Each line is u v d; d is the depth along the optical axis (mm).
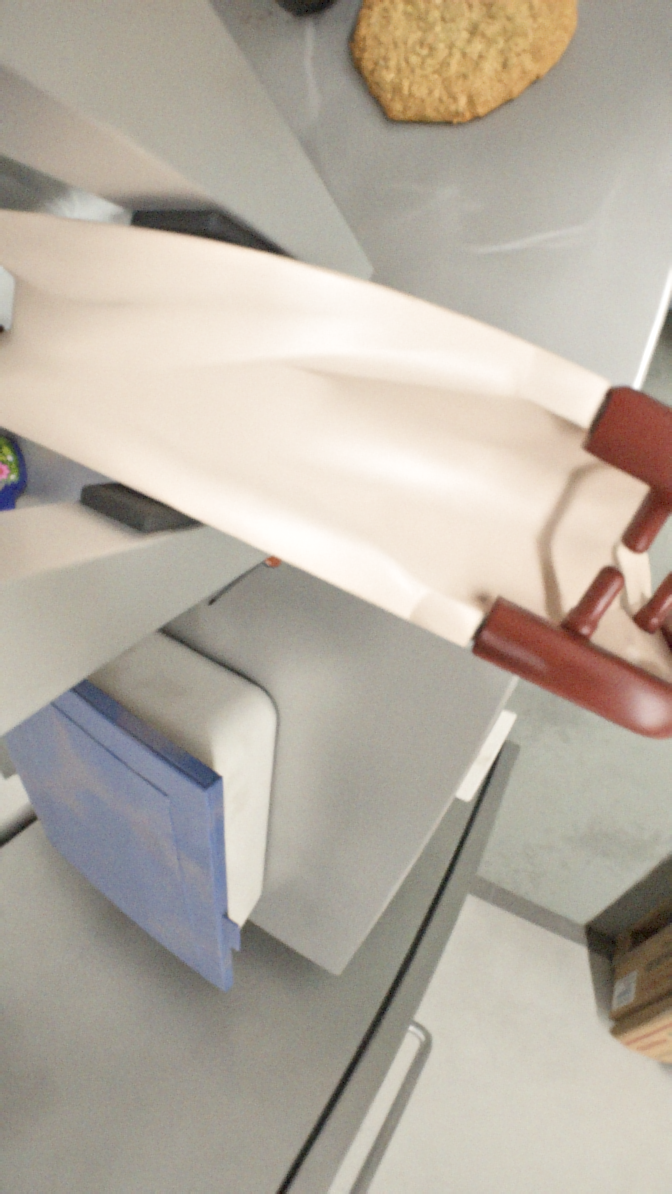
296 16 152
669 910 1236
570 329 170
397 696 291
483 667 254
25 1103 376
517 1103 952
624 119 123
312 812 387
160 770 245
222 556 54
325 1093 467
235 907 419
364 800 347
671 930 1125
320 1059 505
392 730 305
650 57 108
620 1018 1108
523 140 144
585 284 159
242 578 296
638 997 1072
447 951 1360
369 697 303
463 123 150
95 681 309
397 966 639
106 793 309
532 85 131
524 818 1409
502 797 975
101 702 268
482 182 159
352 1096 468
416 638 268
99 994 517
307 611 300
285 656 326
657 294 147
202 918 333
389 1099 951
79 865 493
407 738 301
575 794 1281
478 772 618
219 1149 388
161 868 320
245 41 167
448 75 135
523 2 110
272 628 321
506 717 564
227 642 351
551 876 1449
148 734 255
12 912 576
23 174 229
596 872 1348
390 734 307
